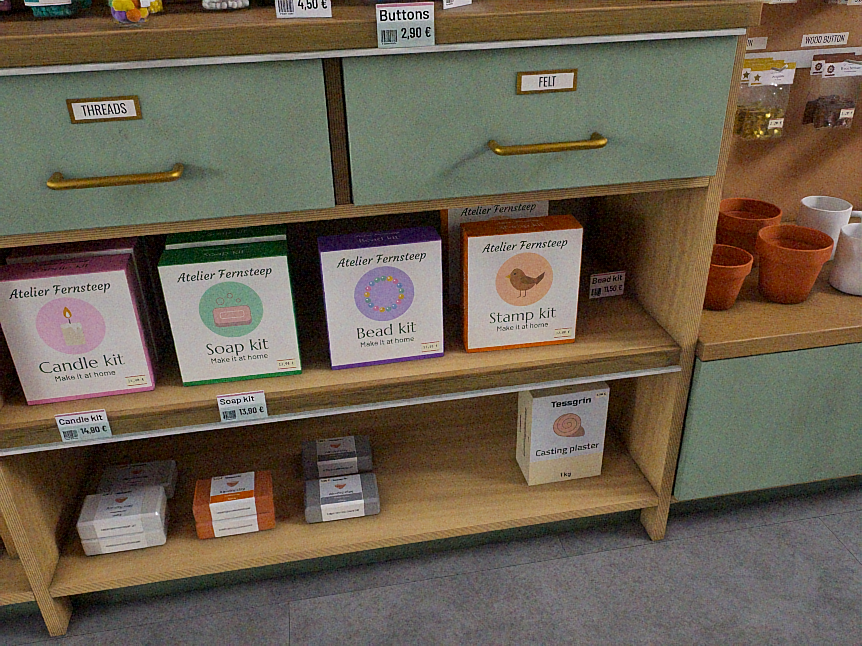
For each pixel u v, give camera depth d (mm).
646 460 1275
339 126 863
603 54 861
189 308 992
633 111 900
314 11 812
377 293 1030
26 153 799
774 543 1276
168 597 1207
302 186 870
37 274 944
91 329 980
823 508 1347
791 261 1134
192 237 1041
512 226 1047
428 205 928
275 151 845
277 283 996
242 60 785
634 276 1242
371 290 1026
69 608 1176
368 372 1067
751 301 1197
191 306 991
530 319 1094
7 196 816
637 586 1202
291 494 1271
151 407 1004
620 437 1378
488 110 867
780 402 1165
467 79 846
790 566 1230
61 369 999
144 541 1160
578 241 1046
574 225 1044
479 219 1169
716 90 906
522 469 1301
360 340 1059
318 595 1203
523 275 1058
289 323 1026
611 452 1347
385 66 824
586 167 923
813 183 1467
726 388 1132
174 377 1069
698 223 1021
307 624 1154
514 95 865
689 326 1087
